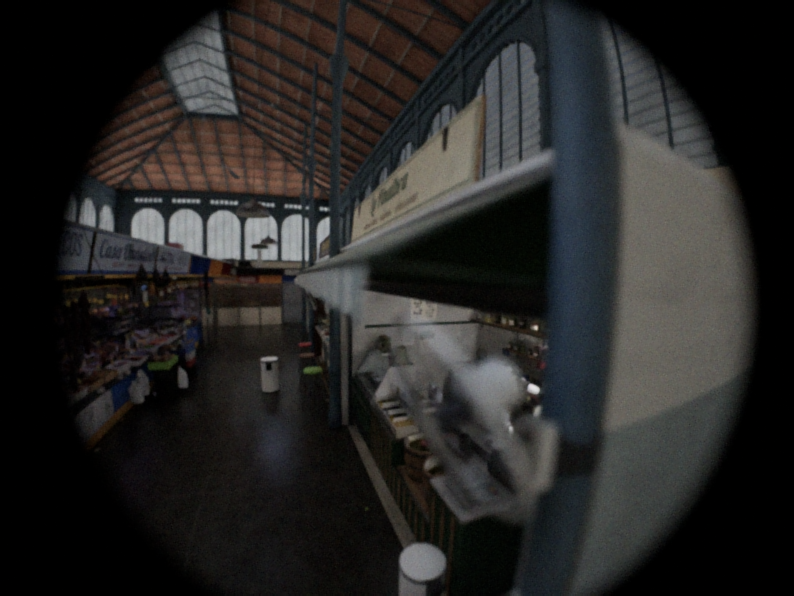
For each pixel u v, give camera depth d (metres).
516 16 4.547
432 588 1.654
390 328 5.130
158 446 3.910
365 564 2.395
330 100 10.582
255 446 4.193
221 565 2.205
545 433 0.725
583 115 0.676
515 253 1.127
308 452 4.133
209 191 18.681
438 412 0.647
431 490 2.278
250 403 5.669
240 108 13.349
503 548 2.016
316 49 7.990
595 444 0.740
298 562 2.363
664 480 0.998
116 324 5.849
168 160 15.816
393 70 8.015
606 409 0.810
